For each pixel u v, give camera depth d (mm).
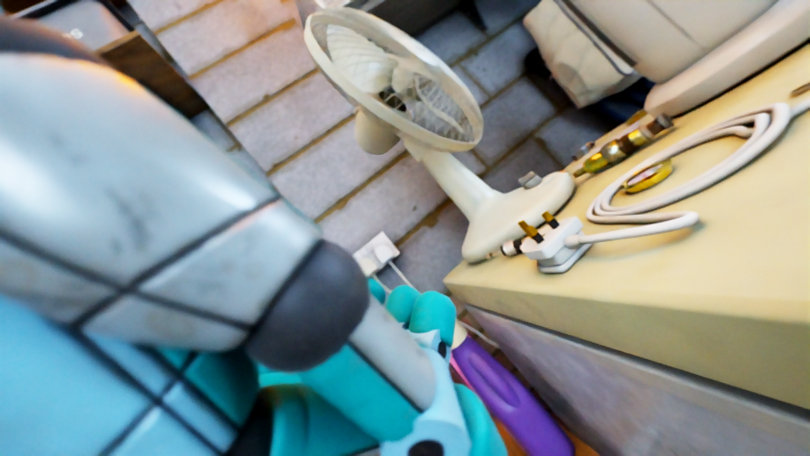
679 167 235
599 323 187
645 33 334
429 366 60
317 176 842
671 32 319
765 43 272
